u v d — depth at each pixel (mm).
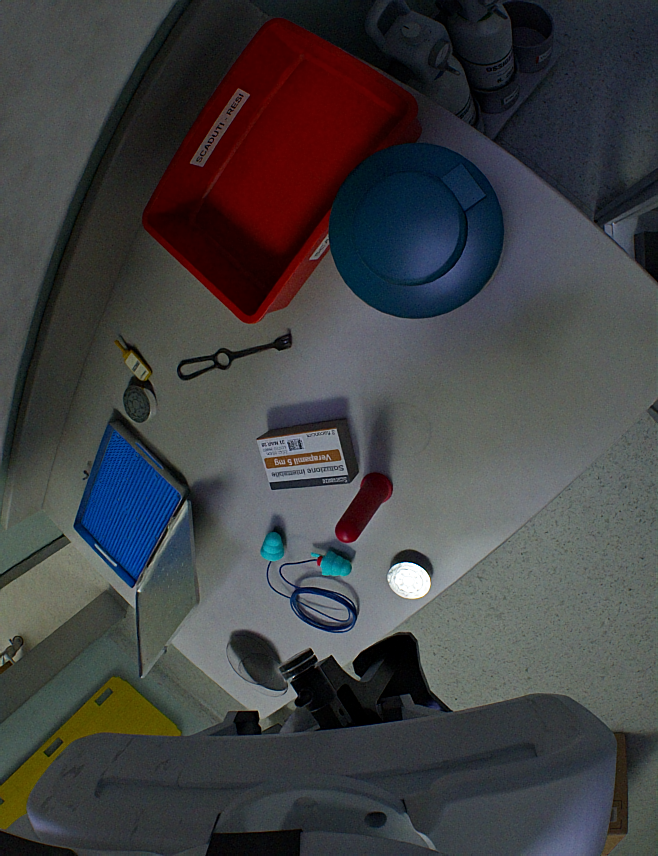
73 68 52
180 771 128
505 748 128
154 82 358
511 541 1442
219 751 144
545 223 374
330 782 103
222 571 642
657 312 362
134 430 616
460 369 444
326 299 467
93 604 2223
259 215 458
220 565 639
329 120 403
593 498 1307
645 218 909
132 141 399
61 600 2592
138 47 58
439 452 477
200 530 631
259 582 623
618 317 377
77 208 429
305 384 505
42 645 1878
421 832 92
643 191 627
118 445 634
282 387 516
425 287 274
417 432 479
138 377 577
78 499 717
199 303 518
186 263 429
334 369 488
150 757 136
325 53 334
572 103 984
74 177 70
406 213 249
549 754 105
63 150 63
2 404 95
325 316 473
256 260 475
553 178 1076
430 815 95
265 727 2247
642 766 1543
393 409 480
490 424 450
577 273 379
